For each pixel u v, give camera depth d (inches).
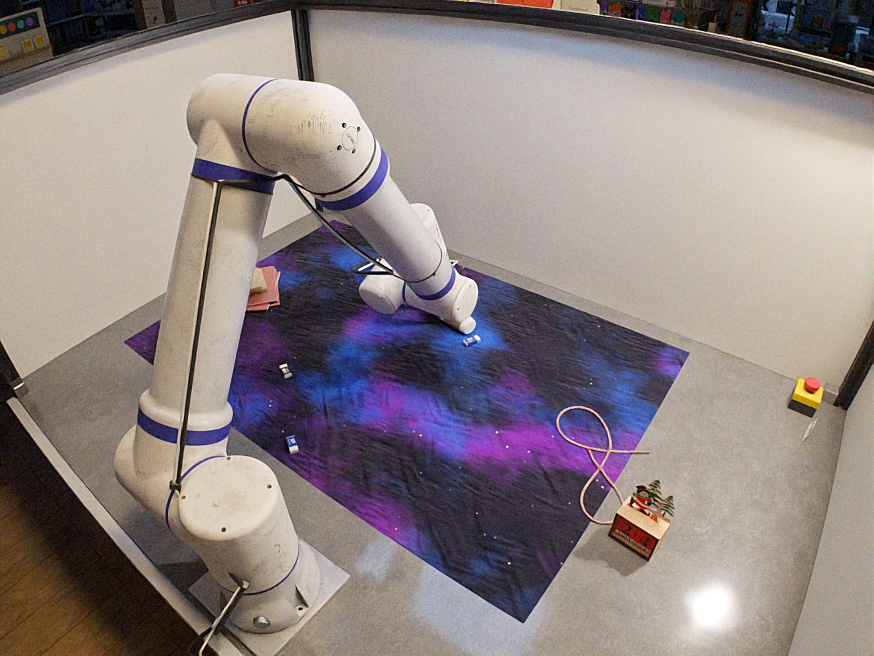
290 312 66.32
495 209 68.41
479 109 62.39
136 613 67.51
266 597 34.88
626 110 52.23
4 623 64.29
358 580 40.09
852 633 24.48
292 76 73.99
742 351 57.24
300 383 56.78
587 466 47.66
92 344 62.64
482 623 37.25
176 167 65.43
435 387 55.89
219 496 32.20
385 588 39.56
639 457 48.18
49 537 75.99
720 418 51.23
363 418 52.87
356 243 78.61
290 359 59.71
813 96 40.90
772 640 34.23
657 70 48.31
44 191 53.25
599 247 62.19
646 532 38.95
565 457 48.54
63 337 60.89
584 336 61.42
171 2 98.90
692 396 53.70
